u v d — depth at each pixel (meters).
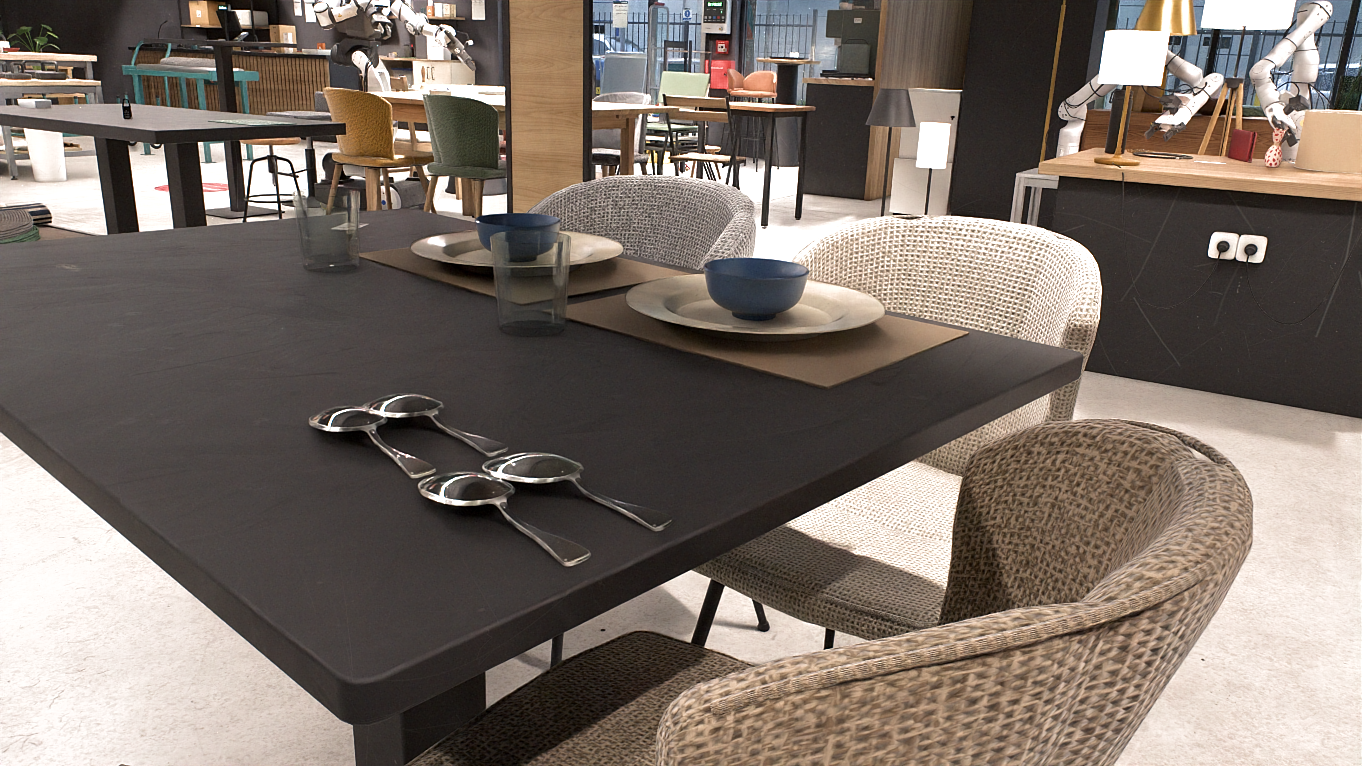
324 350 0.916
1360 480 2.728
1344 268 3.155
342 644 0.466
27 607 1.883
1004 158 6.789
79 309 1.022
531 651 1.804
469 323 1.025
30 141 7.254
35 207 4.639
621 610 1.949
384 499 0.618
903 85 8.176
